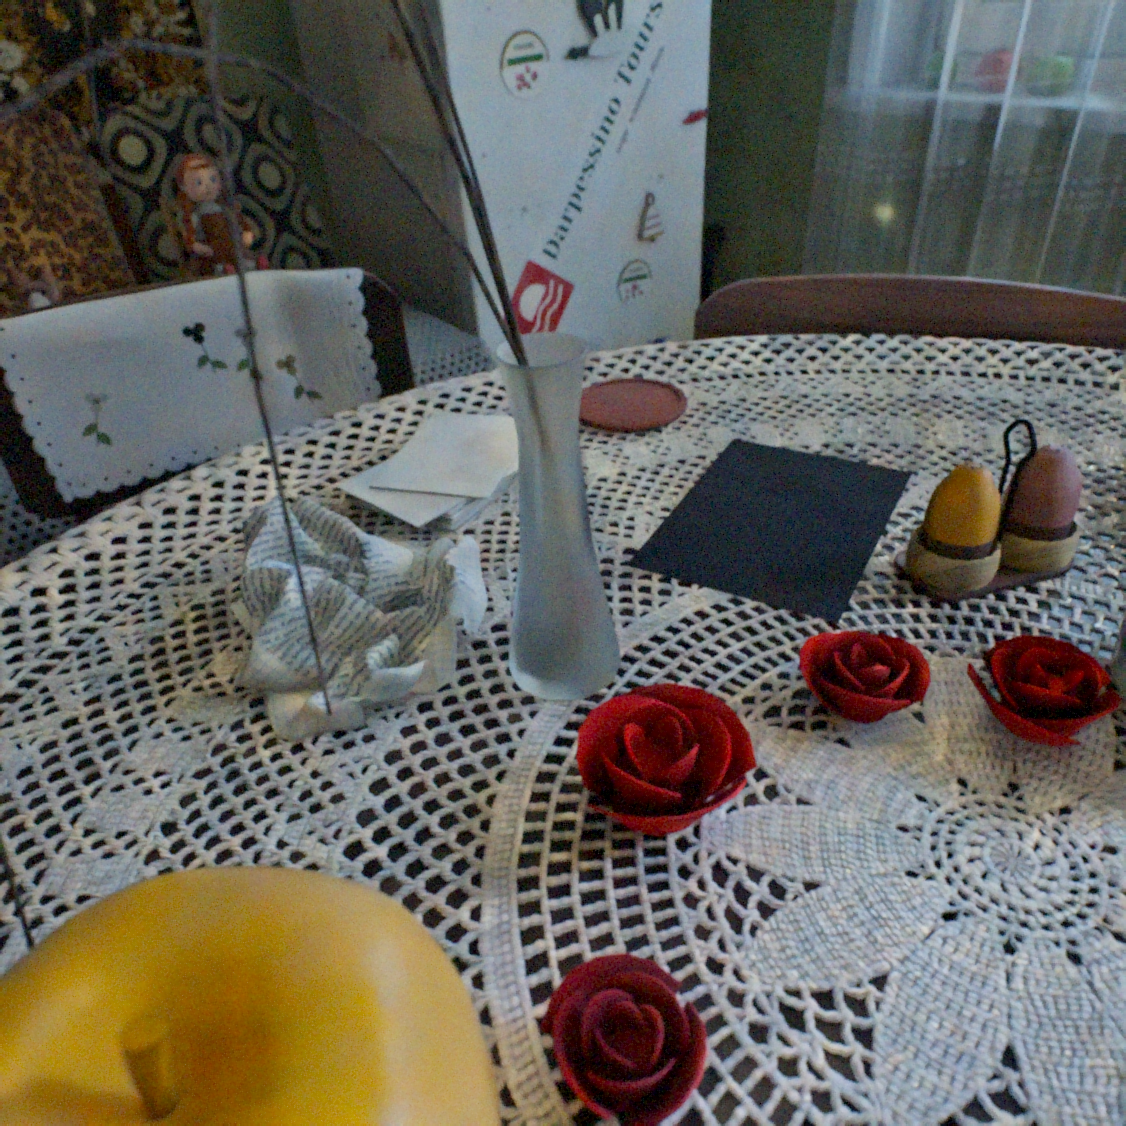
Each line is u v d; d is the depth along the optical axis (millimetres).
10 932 344
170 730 431
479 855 360
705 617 476
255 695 445
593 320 1639
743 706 417
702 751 367
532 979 313
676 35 1476
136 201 1524
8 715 445
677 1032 277
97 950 201
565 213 1500
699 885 342
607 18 1377
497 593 503
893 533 528
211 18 175
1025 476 466
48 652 485
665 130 1547
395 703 434
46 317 851
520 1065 290
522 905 340
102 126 1492
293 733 411
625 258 1619
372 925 207
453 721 423
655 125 1530
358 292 916
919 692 390
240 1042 189
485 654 462
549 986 313
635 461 622
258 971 196
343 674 426
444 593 462
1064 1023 291
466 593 445
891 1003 299
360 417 692
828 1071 283
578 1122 277
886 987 304
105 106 1596
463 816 374
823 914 327
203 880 218
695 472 604
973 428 629
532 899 341
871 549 515
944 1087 277
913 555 479
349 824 375
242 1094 179
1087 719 360
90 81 244
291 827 376
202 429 954
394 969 199
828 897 333
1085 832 350
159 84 1629
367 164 1596
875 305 809
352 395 975
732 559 516
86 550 557
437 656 434
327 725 411
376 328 948
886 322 812
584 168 1483
